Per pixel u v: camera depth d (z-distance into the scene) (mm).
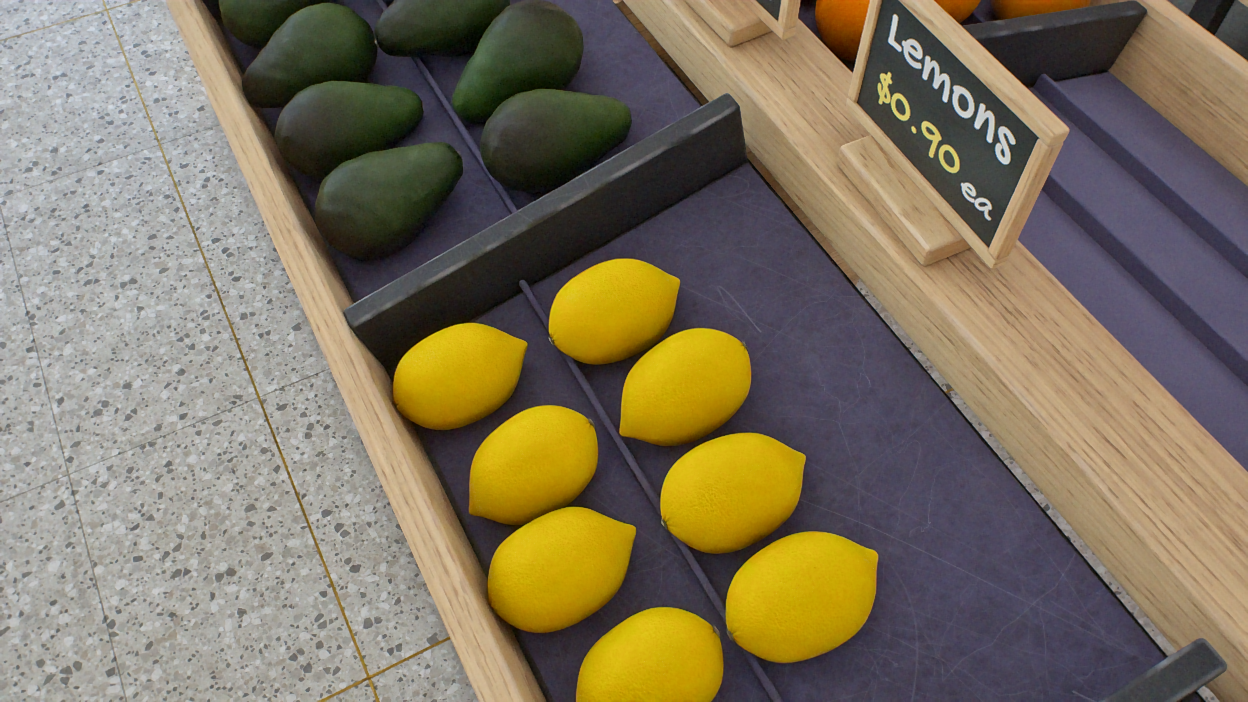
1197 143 779
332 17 742
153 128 1871
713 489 520
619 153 638
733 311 630
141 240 1719
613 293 589
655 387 559
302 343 1599
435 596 519
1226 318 644
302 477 1466
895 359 594
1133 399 525
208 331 1612
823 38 745
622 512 583
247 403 1537
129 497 1448
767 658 500
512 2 800
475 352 591
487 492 559
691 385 554
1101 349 543
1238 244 677
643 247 666
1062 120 759
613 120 682
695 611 548
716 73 688
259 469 1473
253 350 1591
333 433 1507
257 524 1424
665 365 560
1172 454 507
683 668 484
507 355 602
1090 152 738
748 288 636
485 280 643
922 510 549
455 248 627
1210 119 766
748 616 493
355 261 708
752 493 521
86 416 1524
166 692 1293
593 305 587
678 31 714
